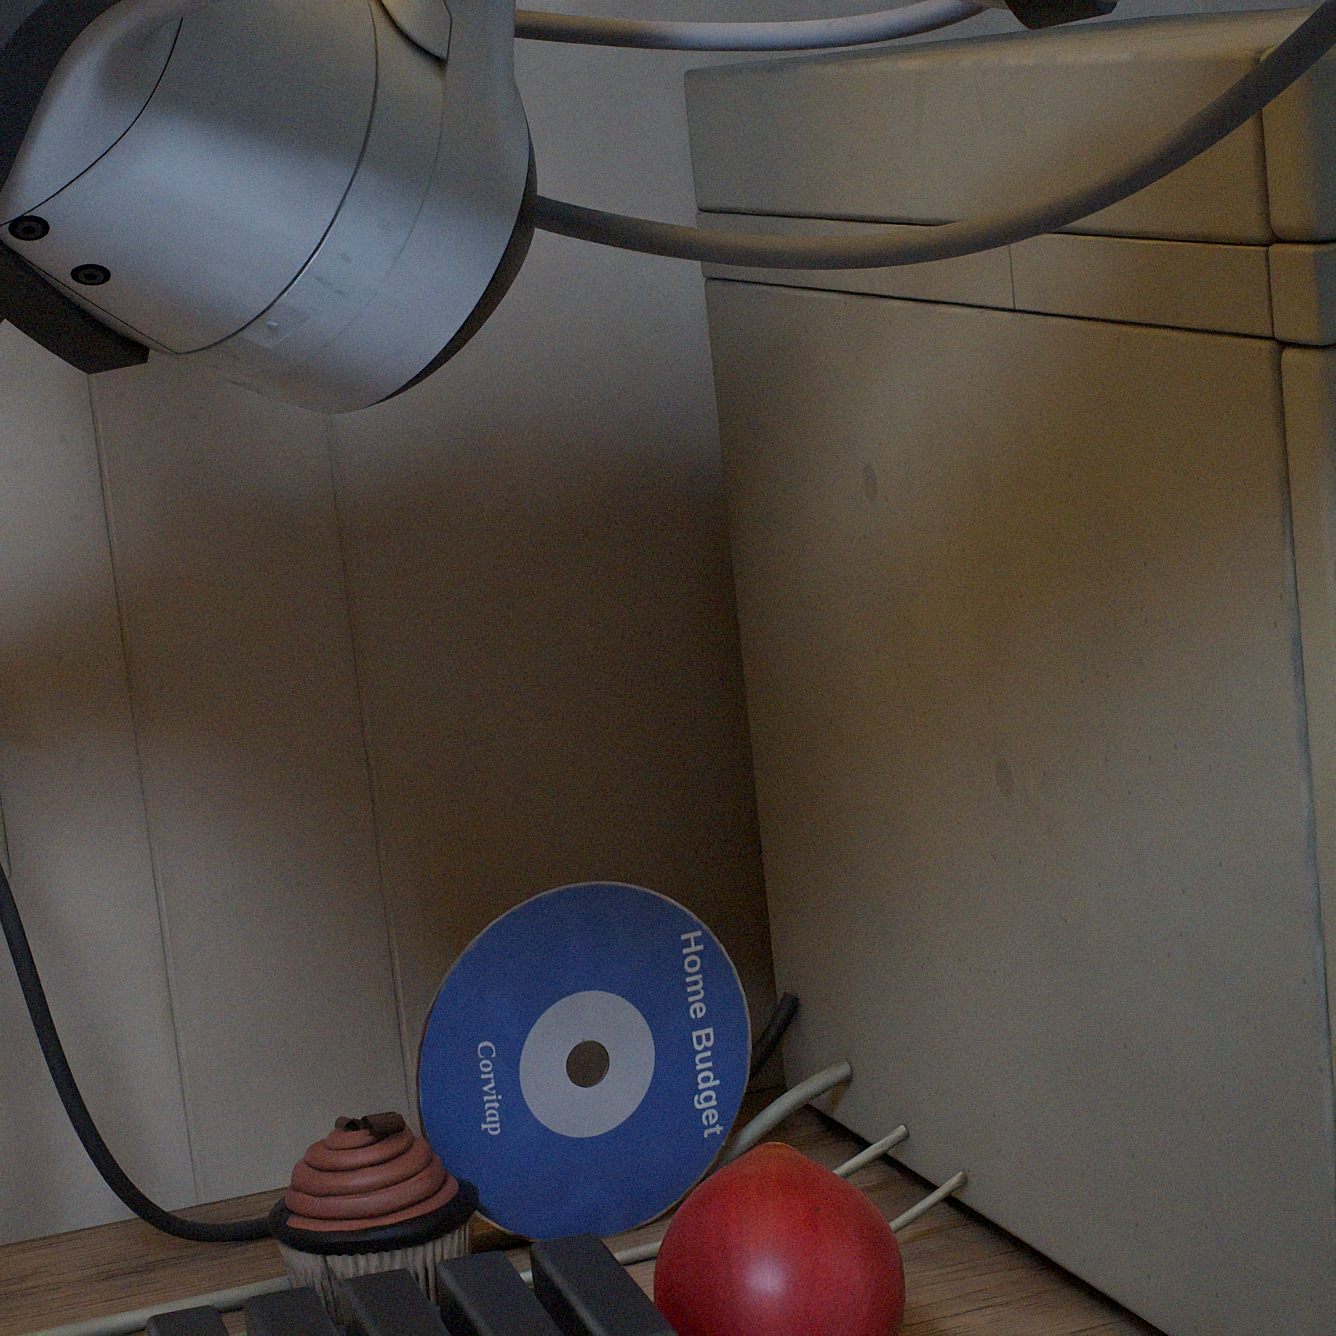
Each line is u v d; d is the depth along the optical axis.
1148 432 0.959
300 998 1.299
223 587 1.269
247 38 0.760
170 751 1.271
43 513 1.245
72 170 0.744
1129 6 1.350
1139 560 0.976
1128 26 1.185
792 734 1.239
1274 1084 0.952
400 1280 1.046
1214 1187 0.994
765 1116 1.229
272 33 0.765
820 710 1.212
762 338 1.207
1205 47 0.909
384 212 0.787
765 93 1.170
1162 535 0.961
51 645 1.253
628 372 1.306
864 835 1.193
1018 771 1.071
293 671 1.282
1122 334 0.964
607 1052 1.191
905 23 0.921
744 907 1.350
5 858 1.253
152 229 0.762
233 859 1.284
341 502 1.279
